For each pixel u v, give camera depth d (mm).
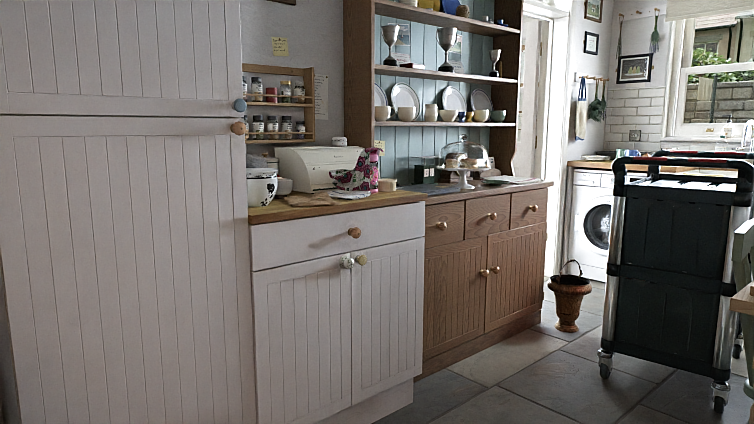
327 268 1705
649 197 2126
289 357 1646
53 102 1138
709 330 2044
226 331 1495
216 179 1418
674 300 2112
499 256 2657
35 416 1191
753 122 3342
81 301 1227
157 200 1317
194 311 1421
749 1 3373
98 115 1215
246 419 1578
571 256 3983
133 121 1254
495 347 2715
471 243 2480
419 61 2672
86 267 1225
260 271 1535
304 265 1640
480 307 2598
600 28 3979
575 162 3814
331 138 2381
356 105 2323
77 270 1213
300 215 1593
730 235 1945
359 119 2318
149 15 1249
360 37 2253
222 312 1479
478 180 2935
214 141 1400
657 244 2127
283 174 2051
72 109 1164
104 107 1208
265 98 2129
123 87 1230
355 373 1852
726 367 2017
